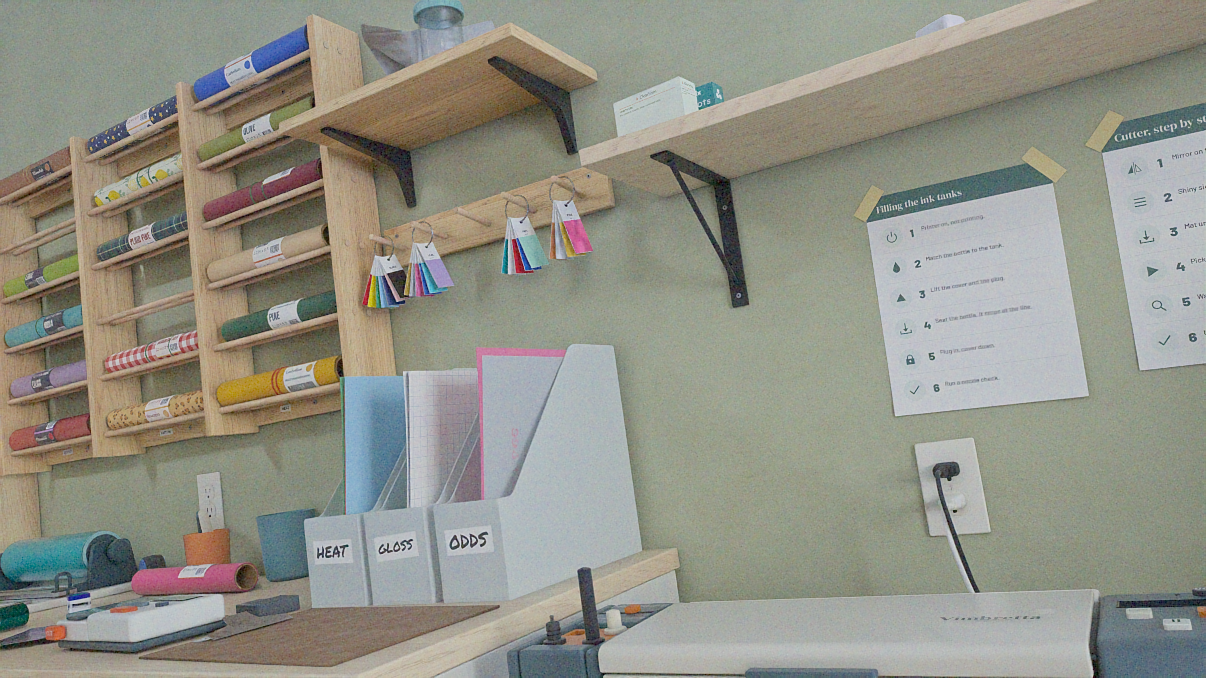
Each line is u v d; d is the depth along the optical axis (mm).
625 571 1143
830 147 1166
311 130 1402
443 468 1161
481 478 1052
